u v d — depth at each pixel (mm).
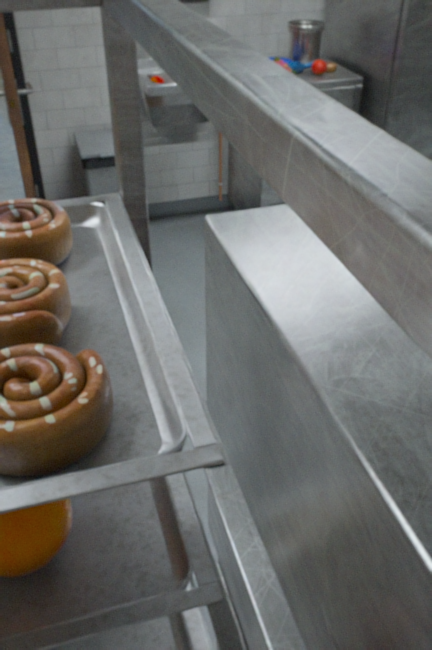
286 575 637
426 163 150
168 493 465
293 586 619
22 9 477
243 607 882
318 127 172
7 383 341
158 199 3725
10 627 399
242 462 740
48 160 3411
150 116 3198
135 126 552
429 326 123
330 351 510
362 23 3001
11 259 454
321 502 501
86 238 557
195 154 3628
